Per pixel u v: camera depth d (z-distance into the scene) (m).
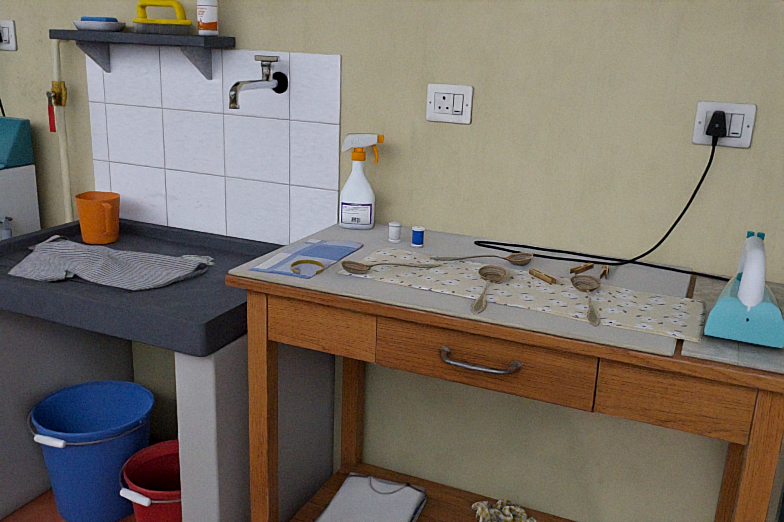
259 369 1.535
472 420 1.929
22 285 1.658
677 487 1.754
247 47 1.928
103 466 1.915
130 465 1.880
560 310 1.321
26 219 2.256
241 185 2.030
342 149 1.770
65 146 2.196
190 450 1.616
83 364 2.168
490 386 1.336
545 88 1.653
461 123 1.741
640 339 1.214
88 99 2.180
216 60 1.966
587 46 1.597
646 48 1.552
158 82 2.057
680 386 1.202
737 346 1.201
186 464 1.631
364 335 1.418
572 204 1.691
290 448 1.888
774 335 1.172
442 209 1.821
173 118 2.067
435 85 1.743
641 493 1.793
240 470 1.686
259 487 1.614
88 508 1.952
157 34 1.874
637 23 1.547
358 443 2.022
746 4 1.461
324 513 1.740
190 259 1.973
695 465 1.724
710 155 1.530
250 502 1.747
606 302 1.373
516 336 1.260
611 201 1.655
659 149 1.589
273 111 1.935
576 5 1.586
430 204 1.830
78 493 1.933
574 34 1.602
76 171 2.267
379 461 2.078
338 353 1.452
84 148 2.232
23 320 1.953
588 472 1.835
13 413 1.968
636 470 1.784
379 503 1.794
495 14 1.658
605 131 1.625
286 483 1.896
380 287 1.412
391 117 1.816
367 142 1.761
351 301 1.373
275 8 1.869
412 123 1.798
